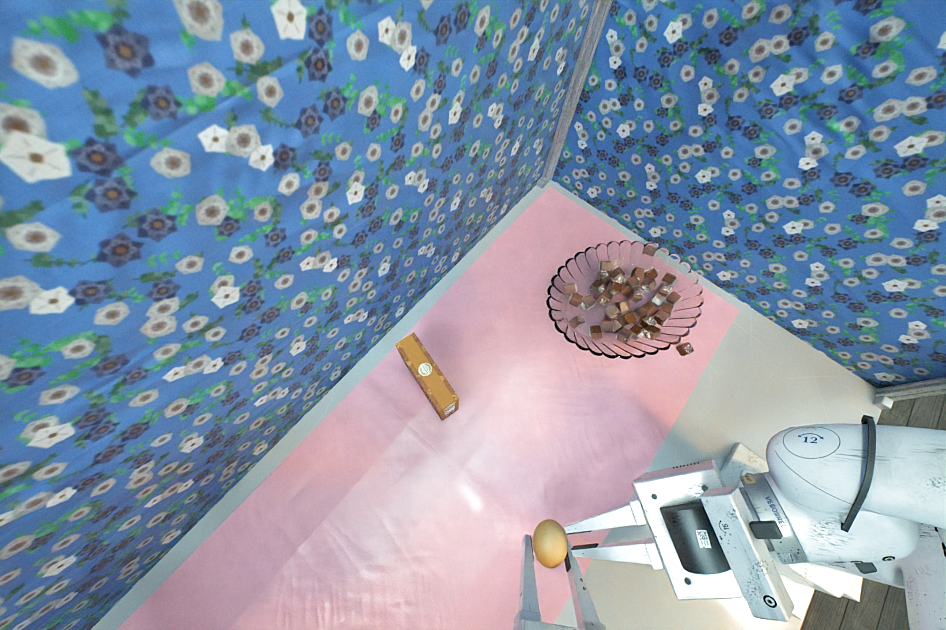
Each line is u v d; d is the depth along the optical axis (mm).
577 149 764
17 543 326
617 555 411
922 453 258
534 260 787
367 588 555
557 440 646
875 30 396
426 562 570
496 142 570
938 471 246
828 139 487
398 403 660
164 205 246
